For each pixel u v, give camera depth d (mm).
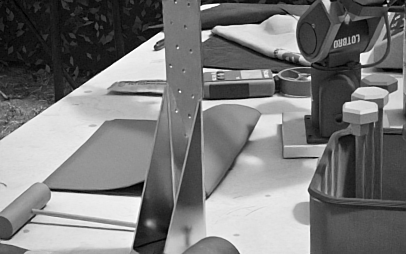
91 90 1787
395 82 1047
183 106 1165
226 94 1711
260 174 1423
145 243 1211
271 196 1355
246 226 1276
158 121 1186
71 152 1525
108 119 1650
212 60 1906
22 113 4173
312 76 1495
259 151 1500
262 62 1883
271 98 1712
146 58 1950
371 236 935
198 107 1134
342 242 943
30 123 1647
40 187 1341
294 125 1538
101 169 1442
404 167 1095
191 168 1148
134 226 1272
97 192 1388
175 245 1161
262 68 1848
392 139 1089
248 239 1243
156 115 1658
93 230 1283
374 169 1102
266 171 1432
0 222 1264
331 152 1042
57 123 1642
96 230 1282
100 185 1391
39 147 1549
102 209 1338
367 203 926
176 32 1147
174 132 1190
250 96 1718
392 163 1096
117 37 3386
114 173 1423
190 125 1162
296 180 1399
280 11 2128
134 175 1395
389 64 1808
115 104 1715
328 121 1465
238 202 1342
